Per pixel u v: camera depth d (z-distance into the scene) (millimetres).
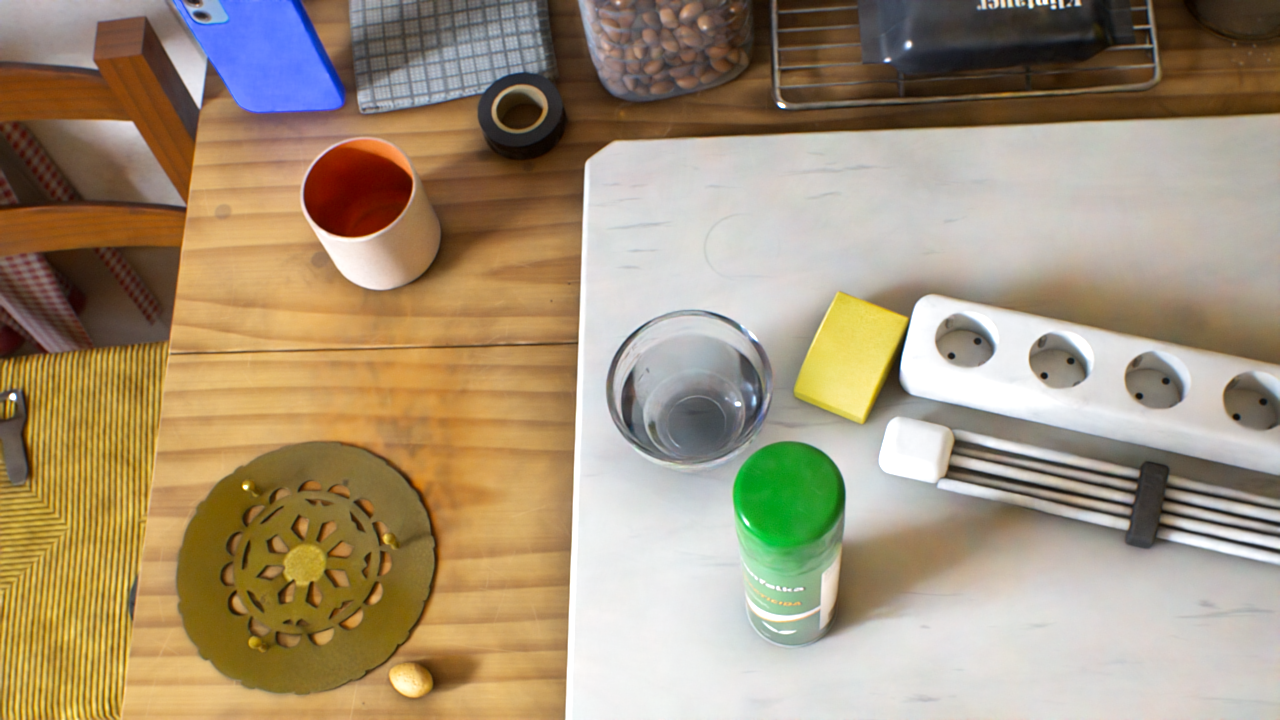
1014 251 982
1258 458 897
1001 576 913
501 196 1070
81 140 1396
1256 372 896
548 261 1049
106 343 1834
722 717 904
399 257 1012
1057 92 1033
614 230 1018
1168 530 901
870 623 913
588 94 1090
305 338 1050
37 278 1460
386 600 979
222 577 999
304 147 1101
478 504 996
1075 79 1052
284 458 1020
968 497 932
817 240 999
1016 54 1016
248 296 1065
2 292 1483
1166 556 907
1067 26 998
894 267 987
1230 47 1048
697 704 908
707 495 950
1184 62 1048
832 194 1009
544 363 1024
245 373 1046
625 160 1034
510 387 1021
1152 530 895
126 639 1356
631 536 946
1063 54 1017
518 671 957
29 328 1579
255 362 1048
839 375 942
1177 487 911
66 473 1419
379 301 1053
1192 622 892
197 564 1001
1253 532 895
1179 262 967
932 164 1009
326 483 1010
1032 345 917
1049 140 1005
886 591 918
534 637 963
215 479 1022
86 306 1708
